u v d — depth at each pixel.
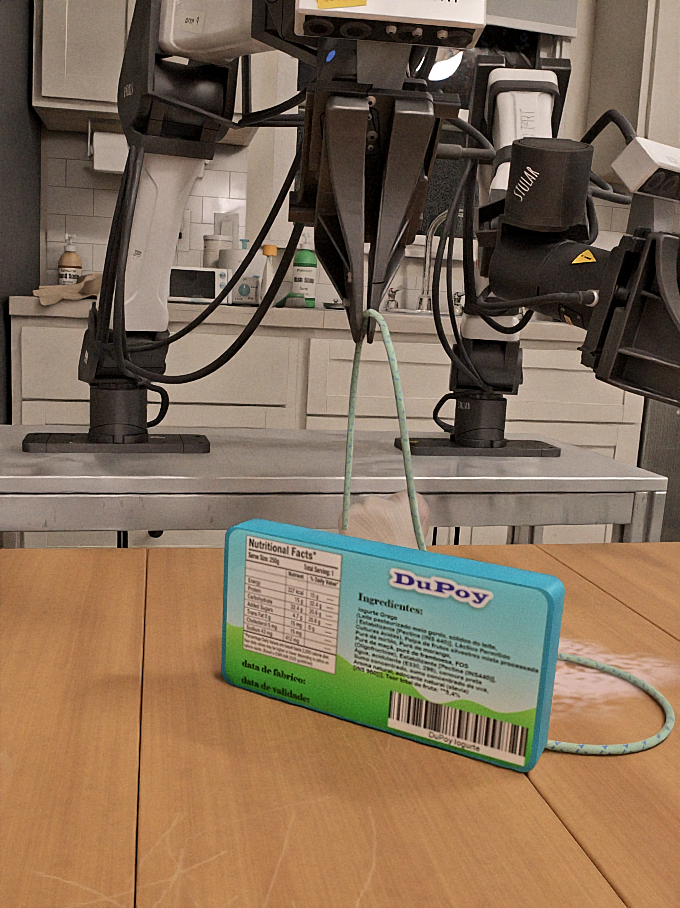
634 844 0.279
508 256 0.601
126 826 0.275
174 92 0.707
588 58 2.509
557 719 0.367
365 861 0.264
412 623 0.334
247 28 0.564
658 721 0.369
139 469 0.805
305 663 0.361
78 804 0.285
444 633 0.328
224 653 0.382
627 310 0.519
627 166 0.502
